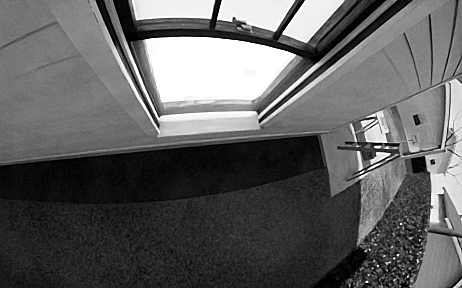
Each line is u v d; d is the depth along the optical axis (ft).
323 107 3.118
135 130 2.902
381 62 1.208
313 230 5.710
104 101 1.552
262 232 5.128
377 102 2.823
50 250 2.450
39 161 3.217
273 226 5.325
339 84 1.965
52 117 1.326
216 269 4.326
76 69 0.861
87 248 3.206
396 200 8.882
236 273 4.449
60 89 0.977
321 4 1.022
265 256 4.875
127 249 3.740
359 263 4.730
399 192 9.693
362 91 2.204
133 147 4.070
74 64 0.802
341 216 6.495
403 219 5.702
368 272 3.781
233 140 5.388
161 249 4.083
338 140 7.757
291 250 5.258
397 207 7.715
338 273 4.963
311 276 5.121
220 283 4.112
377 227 6.966
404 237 4.155
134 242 3.837
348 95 2.436
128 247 3.774
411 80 1.460
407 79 1.452
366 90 2.160
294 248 5.343
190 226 4.617
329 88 2.151
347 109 3.416
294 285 4.793
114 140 3.178
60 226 2.995
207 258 4.422
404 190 9.449
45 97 0.933
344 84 1.962
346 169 7.430
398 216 6.516
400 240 4.272
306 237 5.544
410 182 10.160
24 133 1.276
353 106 3.147
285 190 5.879
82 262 2.903
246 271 4.578
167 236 4.327
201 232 4.653
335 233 6.115
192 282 3.969
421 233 3.283
